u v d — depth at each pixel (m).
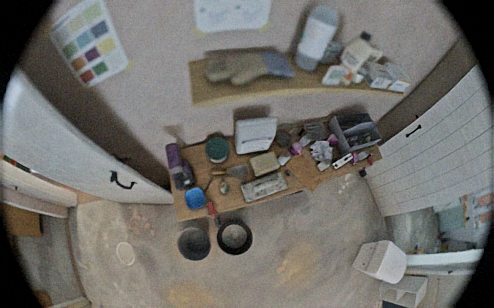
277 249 1.464
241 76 0.400
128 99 0.492
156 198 1.180
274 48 0.491
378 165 1.535
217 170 0.896
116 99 0.461
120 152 0.779
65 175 0.498
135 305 1.029
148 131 0.720
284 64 0.438
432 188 0.842
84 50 0.218
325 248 1.490
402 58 0.535
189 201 0.836
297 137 1.043
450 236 1.296
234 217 1.541
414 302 0.629
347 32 0.425
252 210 1.580
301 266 1.412
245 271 1.363
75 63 0.229
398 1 0.197
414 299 0.673
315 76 0.482
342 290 1.304
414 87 0.866
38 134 0.177
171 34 0.338
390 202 1.456
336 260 1.444
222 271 1.343
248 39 0.436
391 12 0.267
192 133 0.872
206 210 0.840
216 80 0.418
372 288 1.288
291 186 0.928
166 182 1.488
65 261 0.944
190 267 1.322
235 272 1.351
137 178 0.647
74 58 0.212
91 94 0.371
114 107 0.489
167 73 0.468
